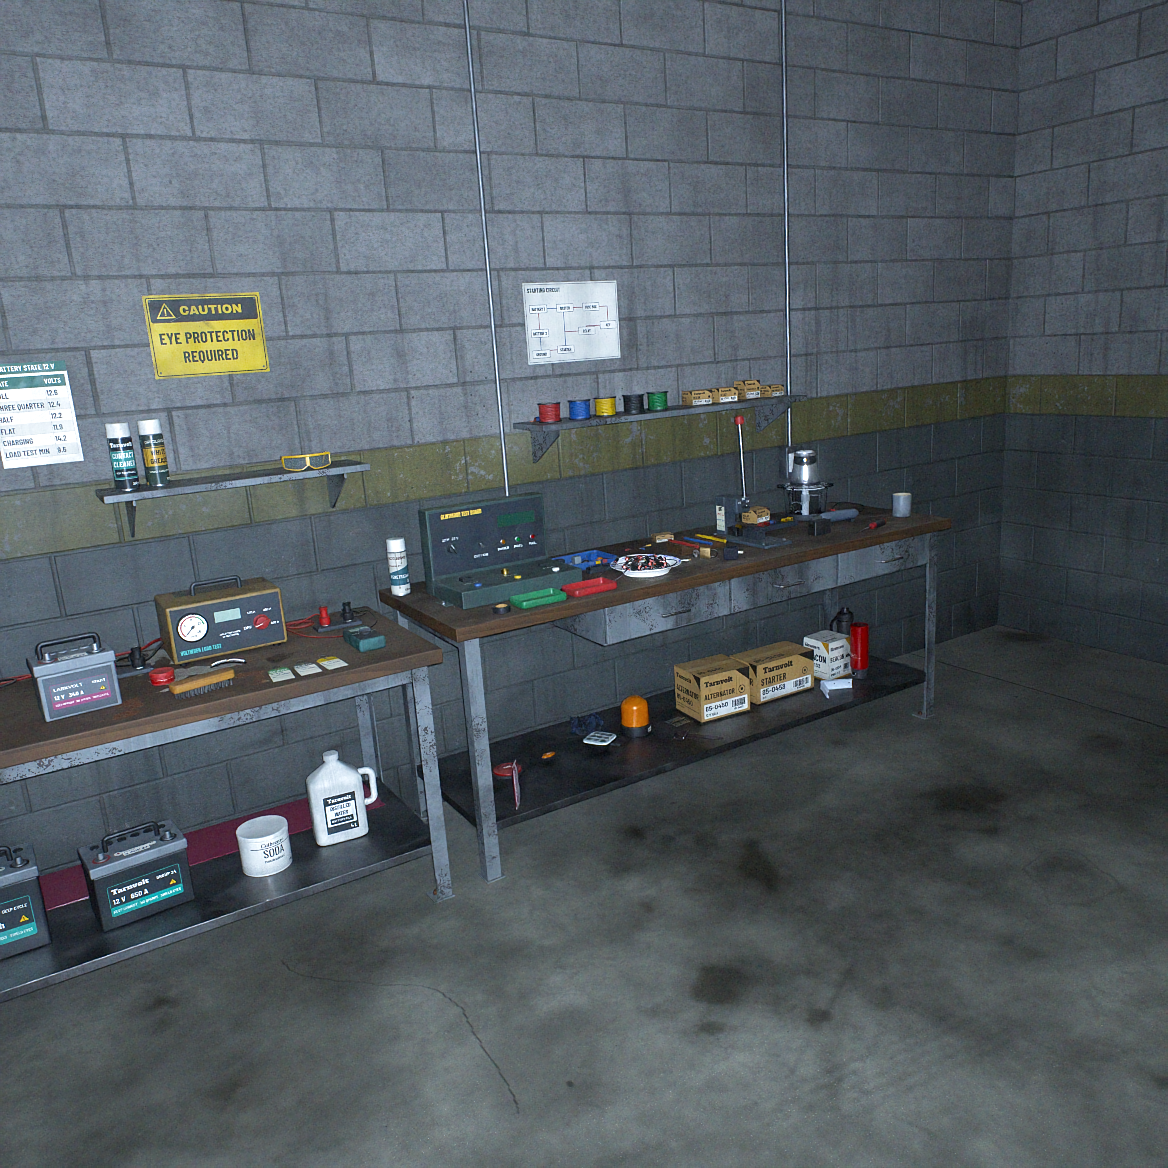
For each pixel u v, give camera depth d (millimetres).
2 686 2853
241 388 3174
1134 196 4527
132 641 3129
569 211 3698
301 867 3029
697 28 3854
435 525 3338
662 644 4296
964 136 4765
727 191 4065
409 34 3267
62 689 2558
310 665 2880
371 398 3410
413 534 3583
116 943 2691
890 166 4532
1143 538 4783
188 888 2867
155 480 2963
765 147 4132
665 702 4191
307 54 3108
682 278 4020
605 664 4150
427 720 3025
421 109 3331
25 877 2640
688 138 3920
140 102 2886
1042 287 4989
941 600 5278
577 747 3787
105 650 2617
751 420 4349
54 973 2575
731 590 3595
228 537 3234
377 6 3197
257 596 3017
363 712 3572
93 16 2787
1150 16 4332
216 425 3153
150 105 2901
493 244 3555
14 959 2648
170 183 2965
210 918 2783
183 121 2955
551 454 3834
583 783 3477
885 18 4363
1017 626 5476
